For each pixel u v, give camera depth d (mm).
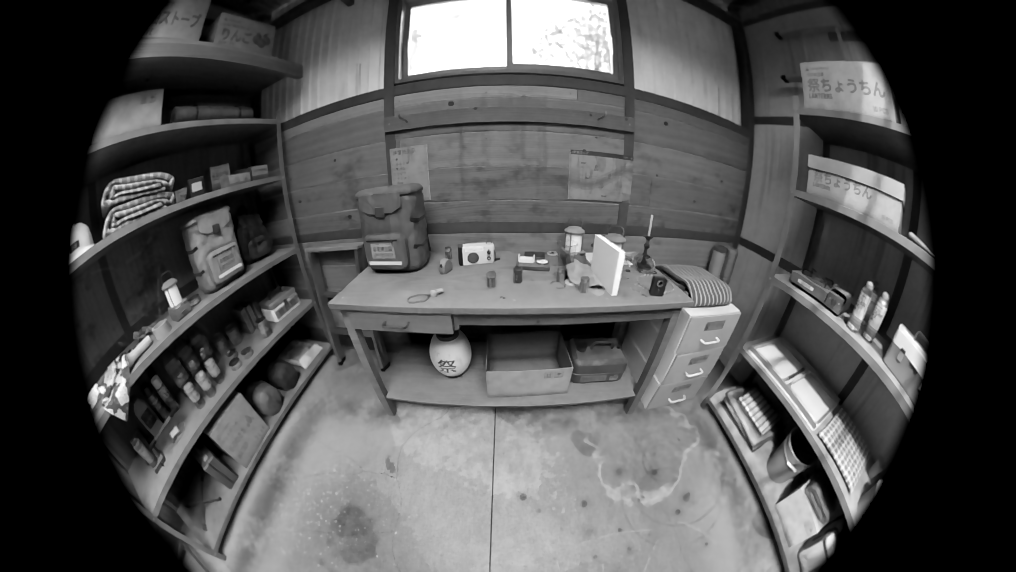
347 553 464
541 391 1180
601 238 966
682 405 1174
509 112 1031
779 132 718
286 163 1103
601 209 1255
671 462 862
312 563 346
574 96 1001
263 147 1033
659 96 951
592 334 1629
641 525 609
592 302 856
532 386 1160
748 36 567
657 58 910
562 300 874
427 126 1063
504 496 837
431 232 1322
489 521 724
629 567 439
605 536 605
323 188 1194
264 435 793
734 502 513
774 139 778
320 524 547
